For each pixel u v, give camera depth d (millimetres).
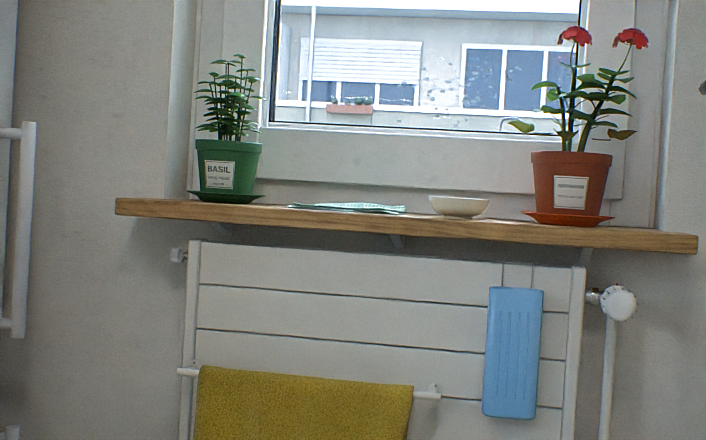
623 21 1604
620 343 1515
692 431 1498
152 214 1518
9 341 1692
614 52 1607
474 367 1479
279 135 1707
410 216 1458
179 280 1637
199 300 1553
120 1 1649
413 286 1494
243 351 1542
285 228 1605
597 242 1402
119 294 1656
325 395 1453
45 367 1681
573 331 1449
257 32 1711
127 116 1649
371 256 1504
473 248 1552
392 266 1499
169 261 1640
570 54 1523
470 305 1490
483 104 1676
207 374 1492
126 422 1657
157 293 1644
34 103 1678
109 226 1658
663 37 1604
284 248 1528
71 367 1673
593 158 1446
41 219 1679
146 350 1649
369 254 1505
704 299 1492
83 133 1663
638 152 1623
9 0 1543
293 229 1602
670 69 1533
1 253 1568
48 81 1673
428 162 1663
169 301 1641
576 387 1451
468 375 1481
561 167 1453
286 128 1706
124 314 1655
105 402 1663
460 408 1484
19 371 1690
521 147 1635
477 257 1551
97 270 1662
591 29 1613
